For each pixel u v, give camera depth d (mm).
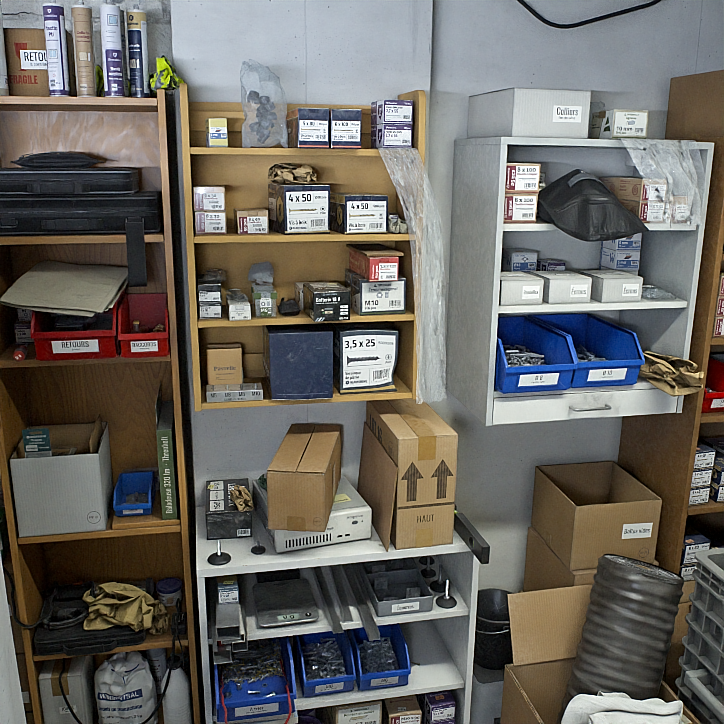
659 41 2330
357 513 2094
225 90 2034
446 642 2417
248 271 2168
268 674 2193
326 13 2035
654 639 2036
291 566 2018
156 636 2317
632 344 2182
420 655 2380
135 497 2321
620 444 2663
